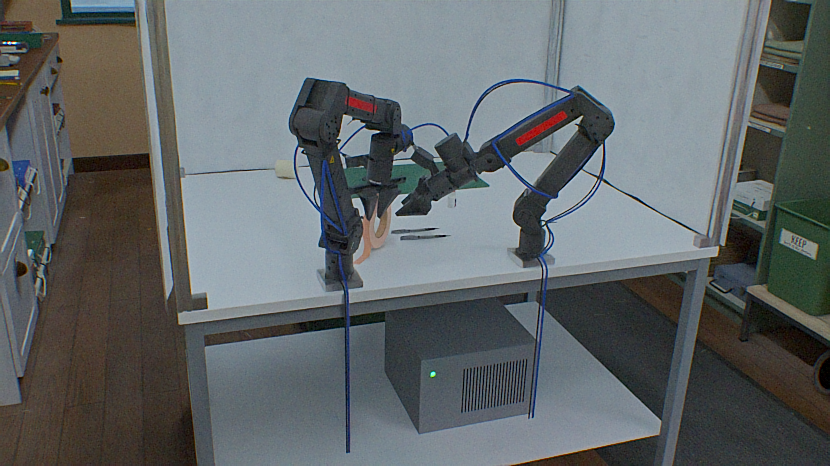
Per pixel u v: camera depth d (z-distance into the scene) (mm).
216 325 1556
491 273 1725
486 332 2173
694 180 1994
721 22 1844
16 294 2630
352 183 2303
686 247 1900
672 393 2075
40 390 2658
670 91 2049
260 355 2476
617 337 3104
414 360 2078
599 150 2423
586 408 2245
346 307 1639
